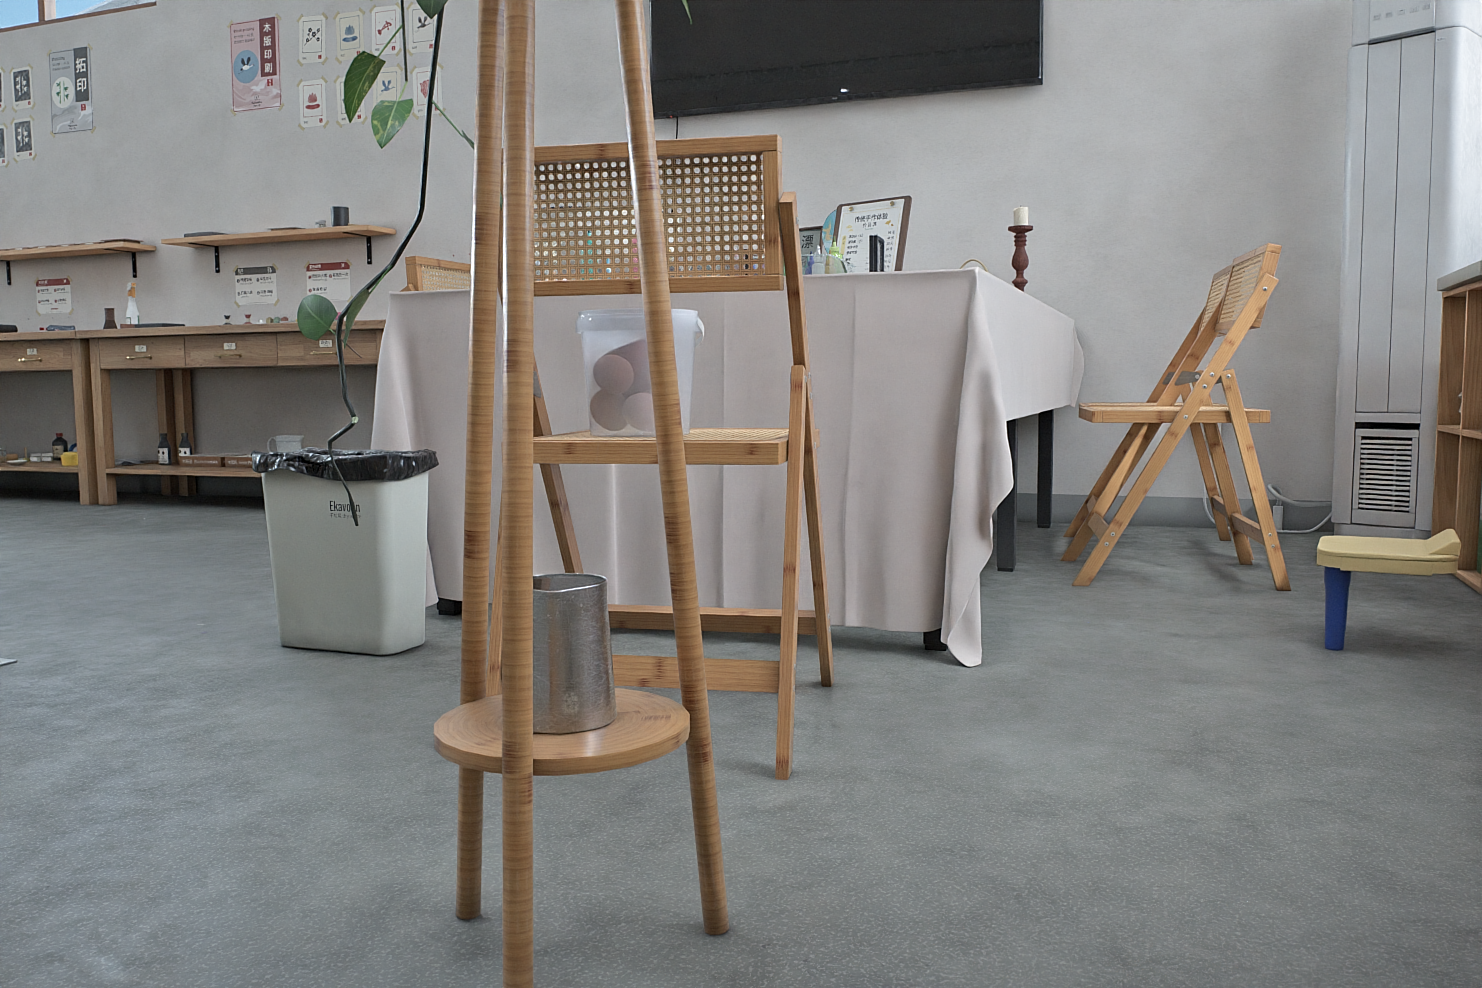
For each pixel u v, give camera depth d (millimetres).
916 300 2270
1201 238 4188
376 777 1642
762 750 1752
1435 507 3479
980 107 4410
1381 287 3670
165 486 5875
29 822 1472
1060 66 4297
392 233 5328
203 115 5675
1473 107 3550
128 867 1335
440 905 1237
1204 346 3392
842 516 2363
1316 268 4068
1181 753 1716
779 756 1629
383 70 5297
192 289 5798
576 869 1328
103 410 5347
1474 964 1084
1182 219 4204
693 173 1664
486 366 1121
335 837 1424
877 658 2323
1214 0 4098
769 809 1510
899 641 2472
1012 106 4370
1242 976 1072
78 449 5413
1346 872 1294
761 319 2382
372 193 5379
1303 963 1094
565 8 4959
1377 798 1521
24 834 1433
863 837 1415
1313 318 4086
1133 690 2066
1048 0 4289
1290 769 1639
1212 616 2696
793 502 1687
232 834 1434
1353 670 2186
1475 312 3125
